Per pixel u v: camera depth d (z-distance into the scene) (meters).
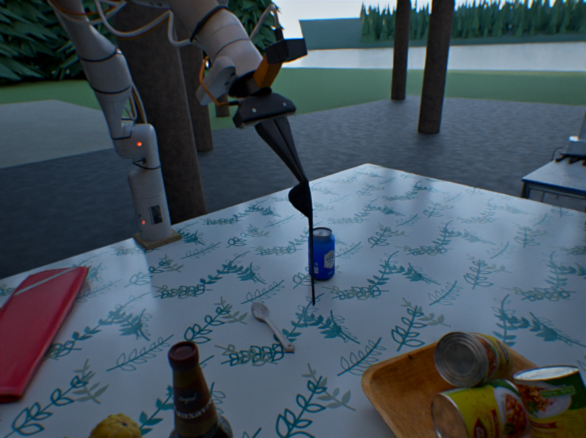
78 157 6.107
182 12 0.589
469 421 0.498
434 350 0.653
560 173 2.002
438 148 5.873
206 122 6.082
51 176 5.188
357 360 0.717
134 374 0.703
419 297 0.888
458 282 0.938
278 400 0.641
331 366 0.705
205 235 1.224
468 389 0.539
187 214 3.525
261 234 1.217
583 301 0.854
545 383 0.482
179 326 0.822
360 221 1.282
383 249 1.102
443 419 0.541
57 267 1.069
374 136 6.793
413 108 9.578
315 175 4.841
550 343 0.740
